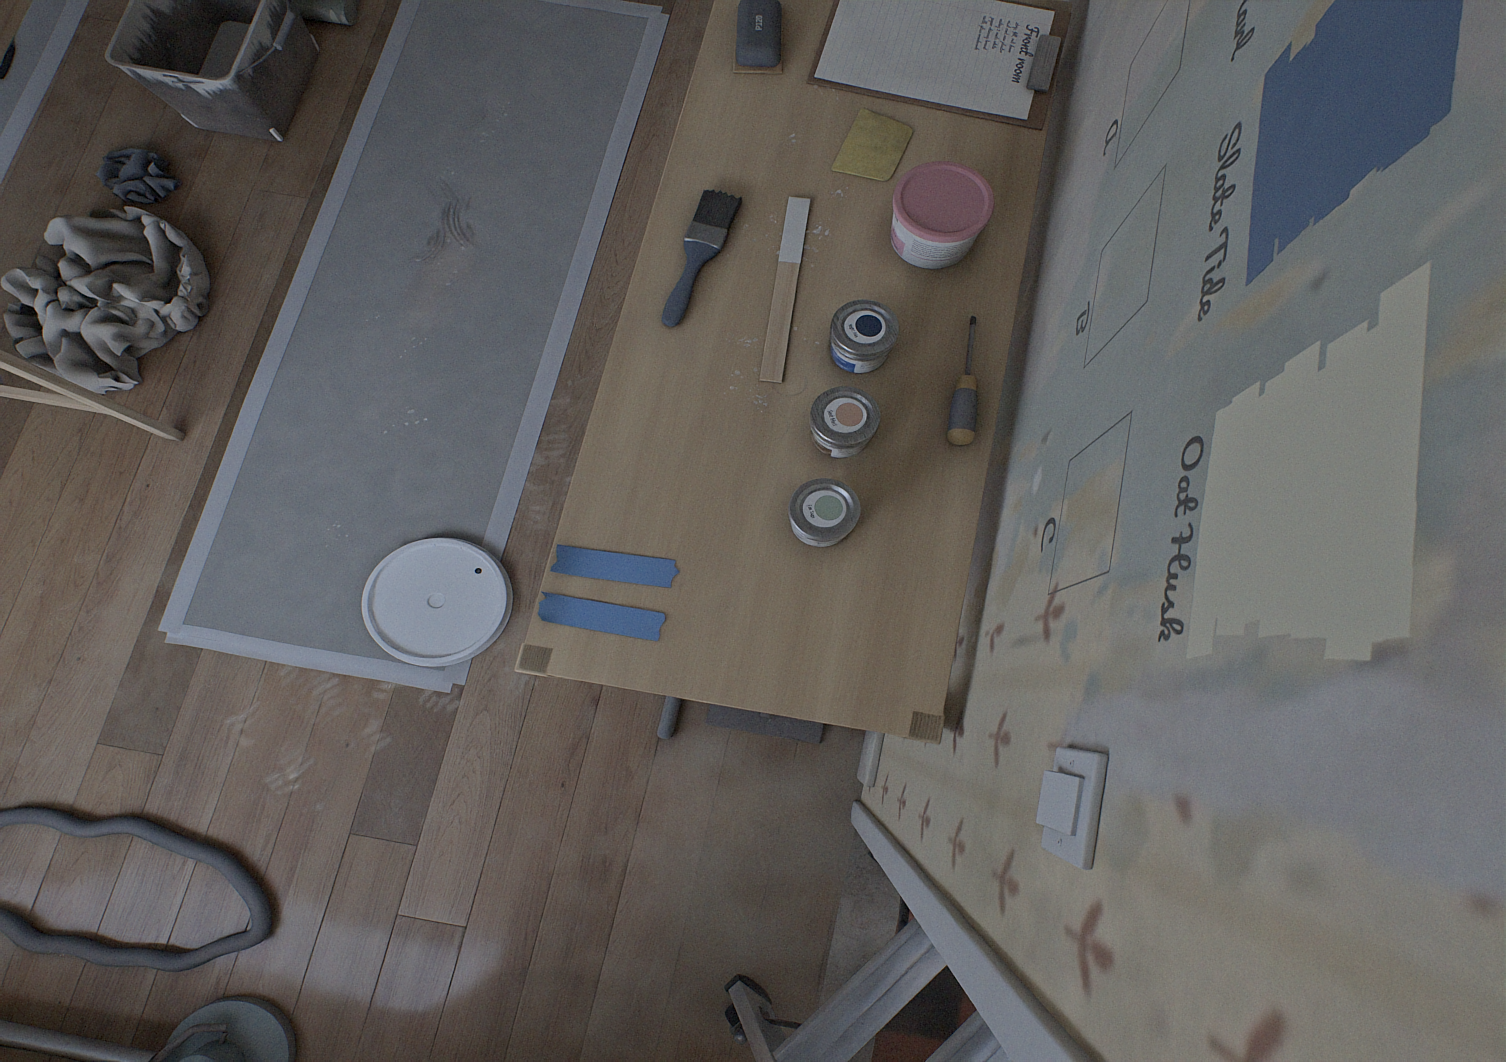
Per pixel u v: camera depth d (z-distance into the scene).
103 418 1.954
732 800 1.804
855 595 1.055
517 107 2.147
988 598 1.057
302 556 1.890
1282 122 0.536
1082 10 1.304
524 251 2.061
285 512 1.911
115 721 1.811
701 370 1.113
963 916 0.846
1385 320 0.387
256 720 1.818
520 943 1.735
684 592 1.051
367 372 1.985
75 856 1.752
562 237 2.071
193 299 1.961
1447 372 0.340
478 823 1.783
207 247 2.050
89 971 1.707
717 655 1.036
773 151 1.185
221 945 1.690
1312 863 0.354
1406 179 0.396
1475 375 0.325
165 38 1.992
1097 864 0.564
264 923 1.704
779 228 1.160
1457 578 0.311
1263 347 0.497
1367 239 0.416
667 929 1.747
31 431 1.943
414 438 1.955
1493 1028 0.258
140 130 2.114
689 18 2.218
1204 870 0.434
